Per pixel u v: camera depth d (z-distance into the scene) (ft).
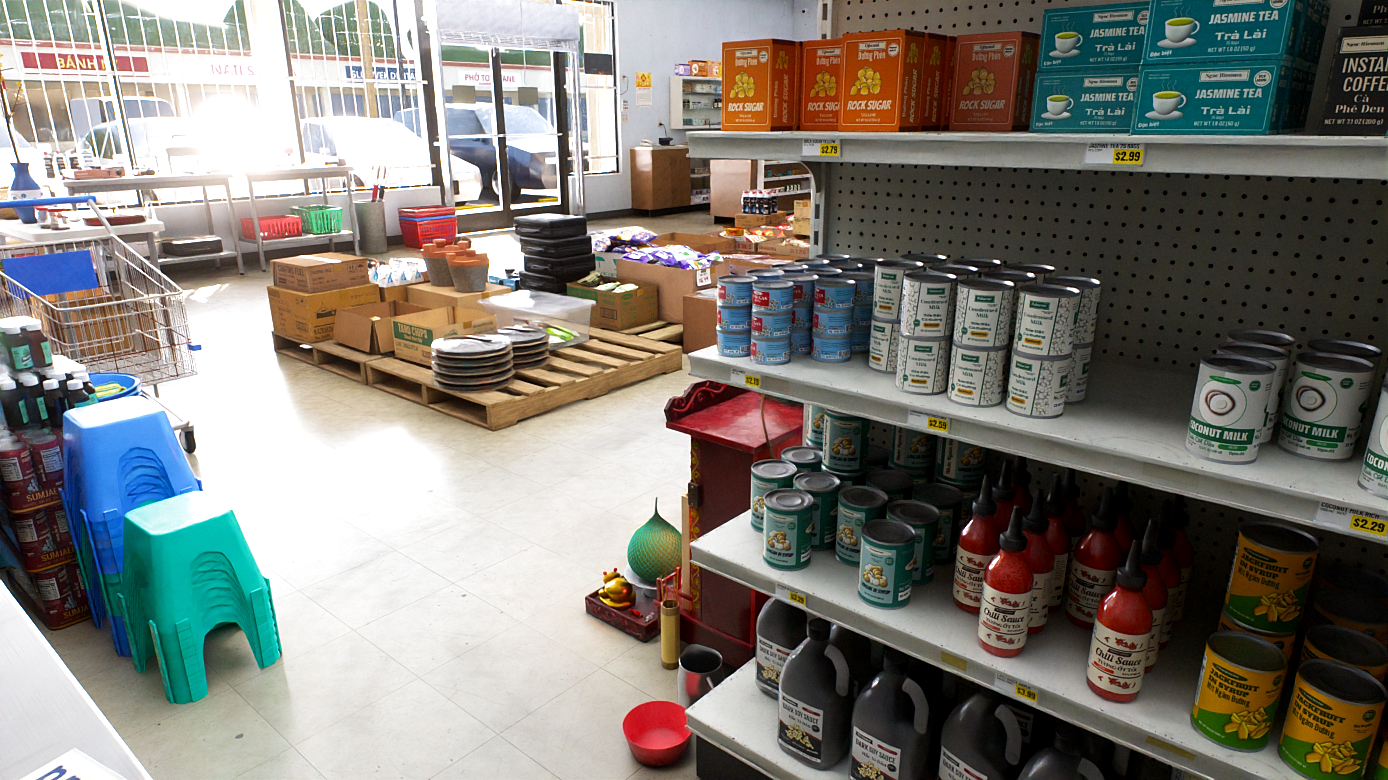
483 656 6.890
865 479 5.118
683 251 16.408
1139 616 3.513
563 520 9.210
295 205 26.584
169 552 6.129
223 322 18.321
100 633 7.230
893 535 4.325
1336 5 3.579
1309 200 3.796
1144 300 4.333
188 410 12.776
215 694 6.453
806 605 4.565
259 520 9.253
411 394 13.274
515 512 9.404
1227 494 3.099
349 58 27.076
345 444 11.402
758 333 4.404
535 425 12.064
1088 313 3.681
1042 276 3.997
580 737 5.982
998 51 3.854
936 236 4.976
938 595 4.464
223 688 6.521
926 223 4.997
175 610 6.175
